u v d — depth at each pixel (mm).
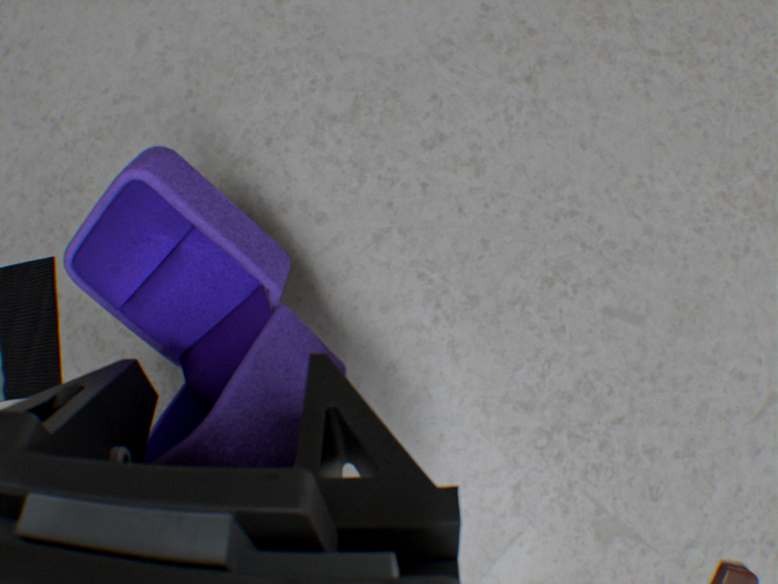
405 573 106
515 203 280
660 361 272
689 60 291
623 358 272
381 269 276
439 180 281
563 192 281
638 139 285
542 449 267
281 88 287
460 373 271
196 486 76
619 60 290
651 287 276
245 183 281
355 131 284
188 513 75
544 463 266
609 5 295
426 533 98
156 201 146
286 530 78
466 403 269
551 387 270
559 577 259
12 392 264
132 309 169
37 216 279
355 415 115
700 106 288
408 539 100
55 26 293
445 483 265
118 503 75
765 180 284
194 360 176
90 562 66
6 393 264
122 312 170
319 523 80
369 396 270
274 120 285
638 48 292
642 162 283
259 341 142
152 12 293
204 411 178
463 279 276
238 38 290
